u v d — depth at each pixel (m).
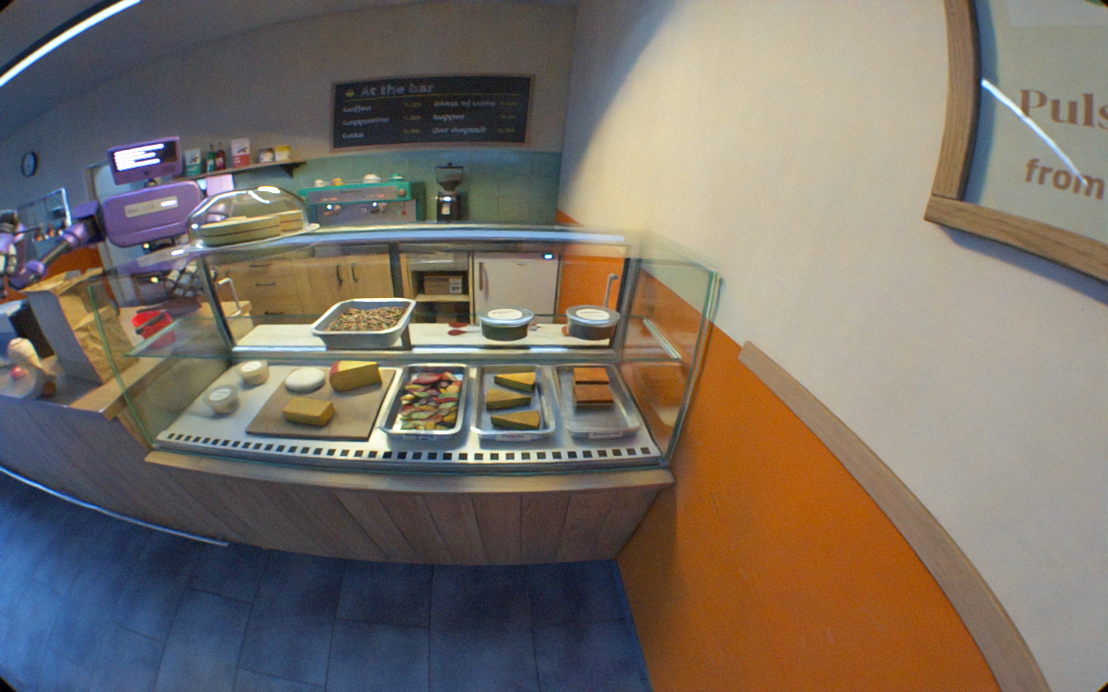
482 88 1.939
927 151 0.199
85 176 1.576
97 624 0.363
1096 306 0.093
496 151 2.252
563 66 1.896
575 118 1.816
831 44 0.237
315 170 2.140
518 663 0.727
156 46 0.965
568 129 2.057
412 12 1.484
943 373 0.223
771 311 0.466
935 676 0.100
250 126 1.820
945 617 0.138
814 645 0.257
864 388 0.311
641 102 0.848
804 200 0.377
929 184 0.211
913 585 0.188
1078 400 0.105
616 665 0.727
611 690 0.637
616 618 0.901
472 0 1.467
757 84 0.393
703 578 0.553
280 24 1.320
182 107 1.543
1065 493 0.097
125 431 0.543
